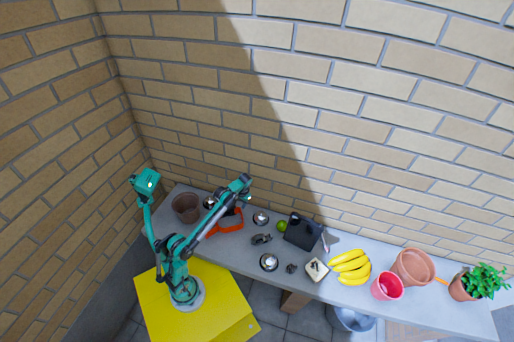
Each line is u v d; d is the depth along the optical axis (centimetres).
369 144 63.8
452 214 70.1
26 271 58.8
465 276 73.3
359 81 52.5
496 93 41.6
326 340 116.3
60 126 61.8
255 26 51.7
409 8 38.5
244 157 86.1
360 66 50.0
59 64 55.9
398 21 40.8
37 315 64.1
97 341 96.8
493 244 72.2
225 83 65.9
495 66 38.6
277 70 57.8
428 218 75.4
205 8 52.1
